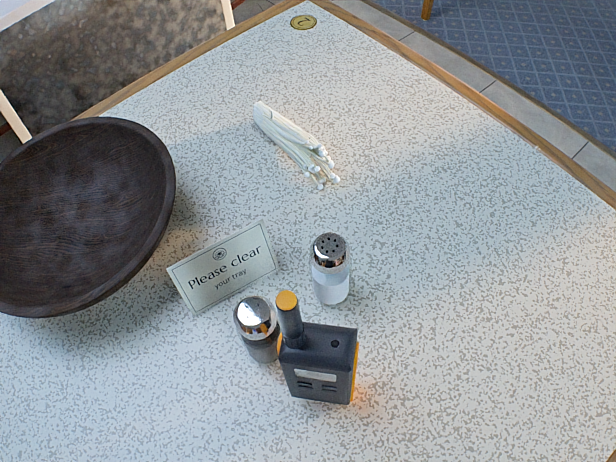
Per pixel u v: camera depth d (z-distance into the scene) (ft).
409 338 1.504
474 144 1.899
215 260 1.520
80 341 1.586
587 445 1.268
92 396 1.480
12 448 1.398
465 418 1.355
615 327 1.446
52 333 1.609
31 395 1.492
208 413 1.430
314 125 2.017
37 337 1.604
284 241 1.731
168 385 1.485
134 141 1.798
